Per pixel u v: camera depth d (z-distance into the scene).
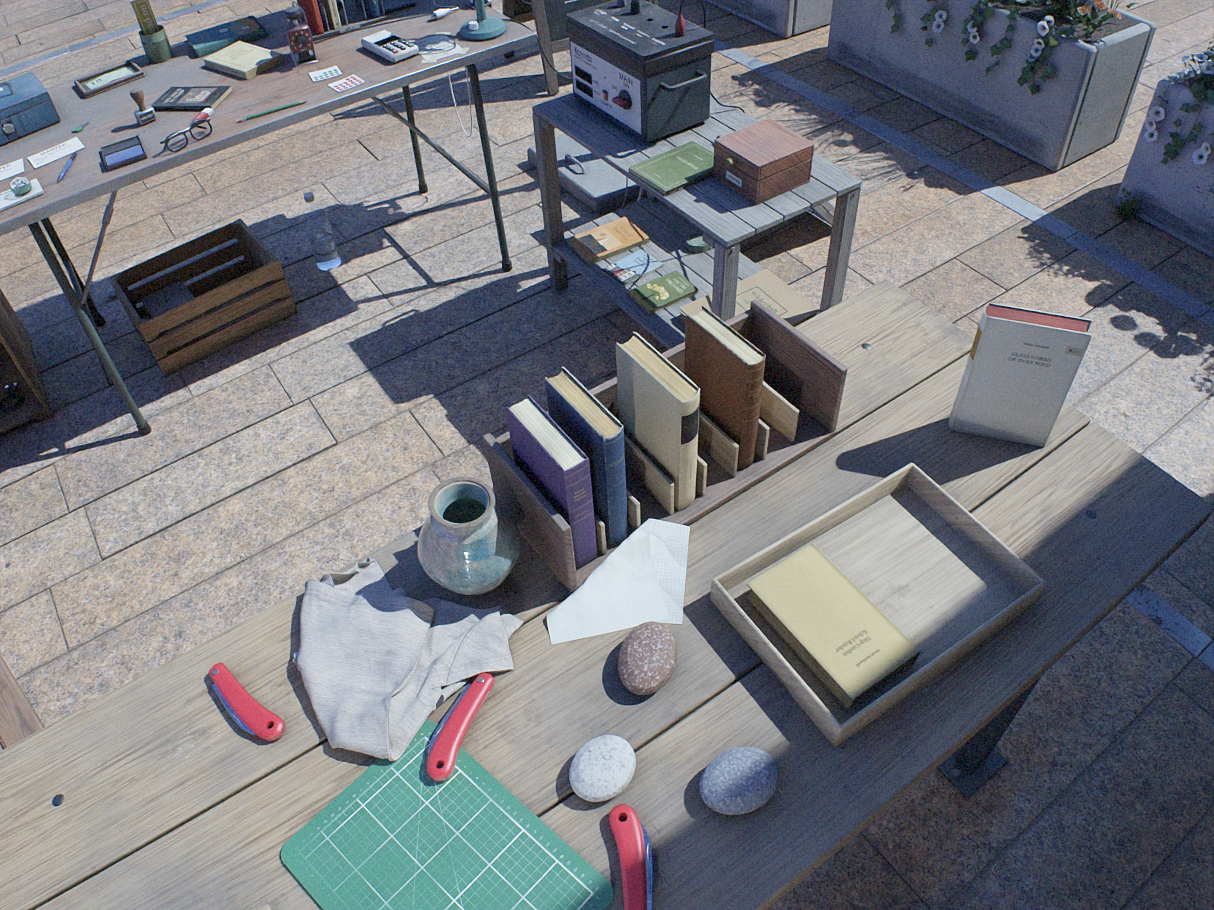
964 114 3.411
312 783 0.986
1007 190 3.127
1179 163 2.778
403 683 1.038
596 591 1.138
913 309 1.510
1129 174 2.948
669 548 1.190
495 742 1.016
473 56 2.313
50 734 1.027
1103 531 1.184
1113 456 1.274
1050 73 2.988
